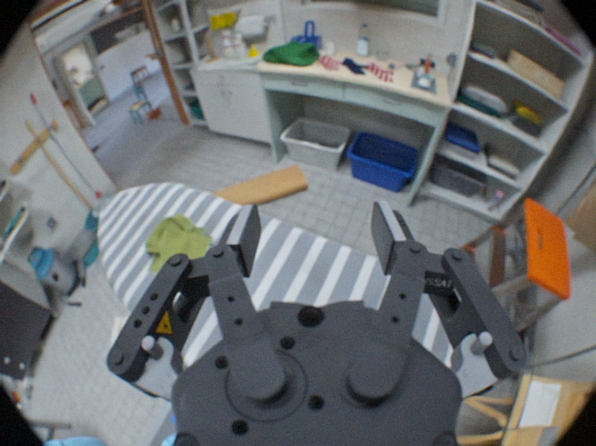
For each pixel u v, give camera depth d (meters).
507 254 1.354
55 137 1.082
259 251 0.523
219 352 0.058
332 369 0.053
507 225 0.892
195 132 2.514
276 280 0.482
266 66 1.286
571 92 0.515
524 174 1.140
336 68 1.173
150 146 2.477
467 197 1.567
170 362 0.059
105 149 2.685
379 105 1.177
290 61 1.225
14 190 0.837
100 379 0.962
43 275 1.026
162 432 0.818
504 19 0.644
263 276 0.489
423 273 0.076
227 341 0.055
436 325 0.393
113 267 0.507
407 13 1.054
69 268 1.326
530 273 0.552
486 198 1.567
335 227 1.619
